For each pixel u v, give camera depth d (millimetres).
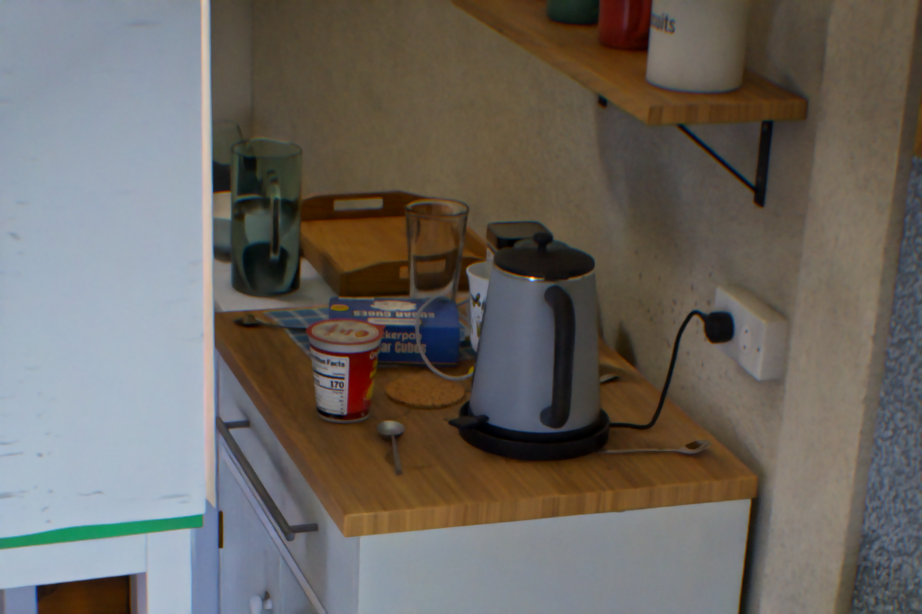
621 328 2944
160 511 2234
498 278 2523
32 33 1984
